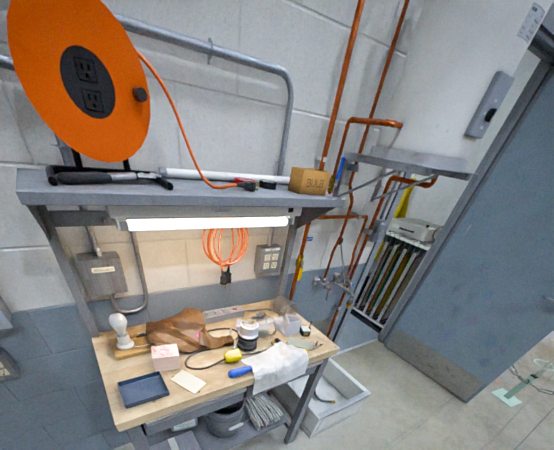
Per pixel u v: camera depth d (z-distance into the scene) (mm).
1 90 573
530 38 728
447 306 2185
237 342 1049
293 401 1872
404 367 2594
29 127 627
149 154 773
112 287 913
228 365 973
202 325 1050
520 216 1673
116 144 601
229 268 1097
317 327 1890
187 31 654
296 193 870
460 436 2028
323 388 2153
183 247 1008
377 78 963
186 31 653
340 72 888
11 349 934
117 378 860
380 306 2949
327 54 835
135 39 621
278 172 982
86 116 550
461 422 2139
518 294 1798
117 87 545
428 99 810
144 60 569
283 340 1134
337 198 900
